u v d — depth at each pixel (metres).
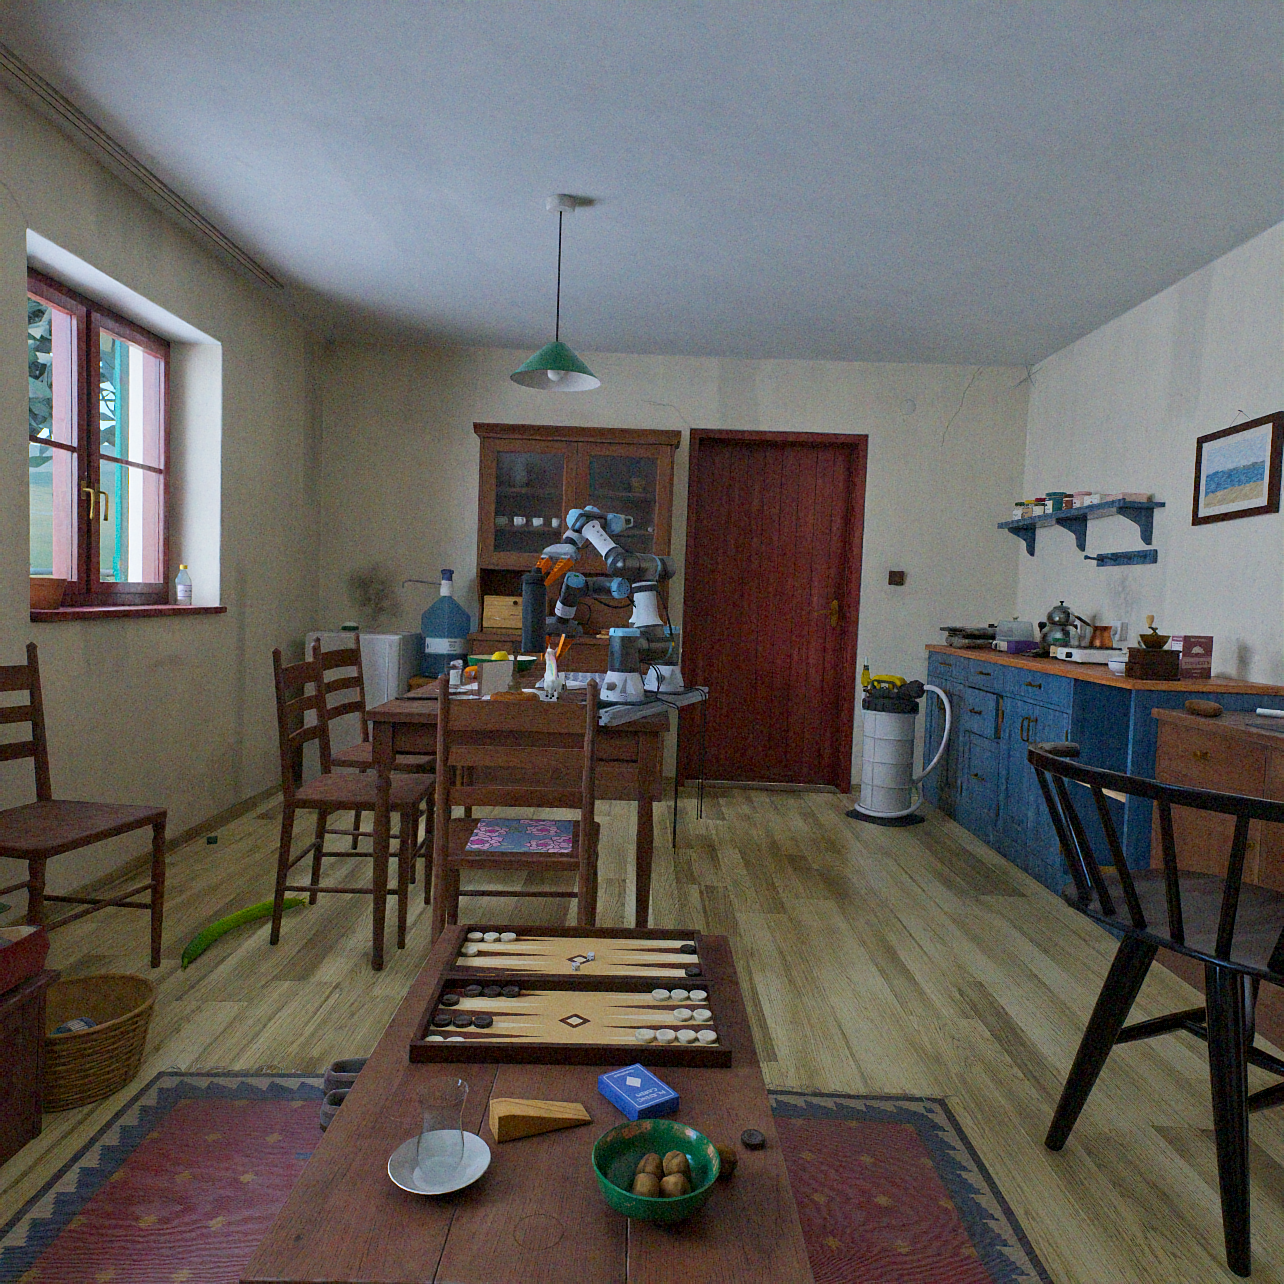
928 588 5.167
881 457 5.134
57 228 2.852
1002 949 2.955
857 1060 2.204
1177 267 3.602
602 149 2.793
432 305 4.387
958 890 3.539
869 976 2.693
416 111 2.621
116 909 3.023
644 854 2.572
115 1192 1.654
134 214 3.257
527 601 2.737
